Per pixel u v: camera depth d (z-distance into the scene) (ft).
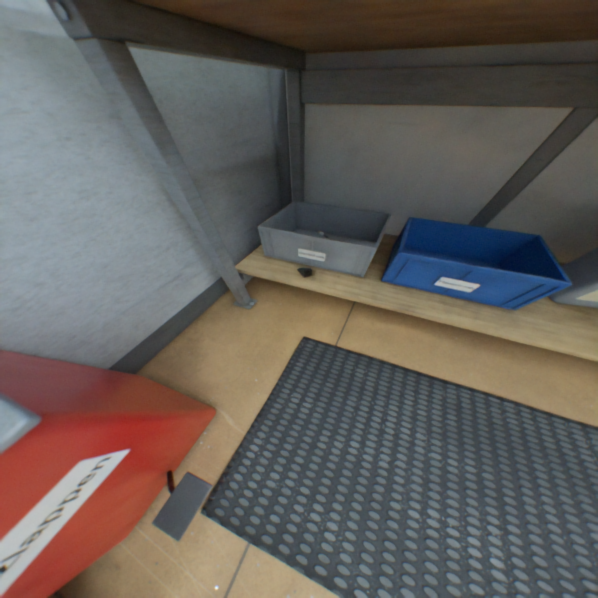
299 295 3.113
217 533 1.430
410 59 1.780
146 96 1.002
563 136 1.855
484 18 1.025
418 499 1.536
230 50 1.270
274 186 3.155
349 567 1.315
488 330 1.829
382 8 0.909
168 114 1.518
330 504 1.516
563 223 2.422
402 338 2.571
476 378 2.213
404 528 1.433
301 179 2.842
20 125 0.990
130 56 0.898
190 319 2.678
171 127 1.571
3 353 1.091
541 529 1.432
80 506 0.896
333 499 1.535
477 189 2.424
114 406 0.964
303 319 2.783
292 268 2.469
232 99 1.929
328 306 2.954
